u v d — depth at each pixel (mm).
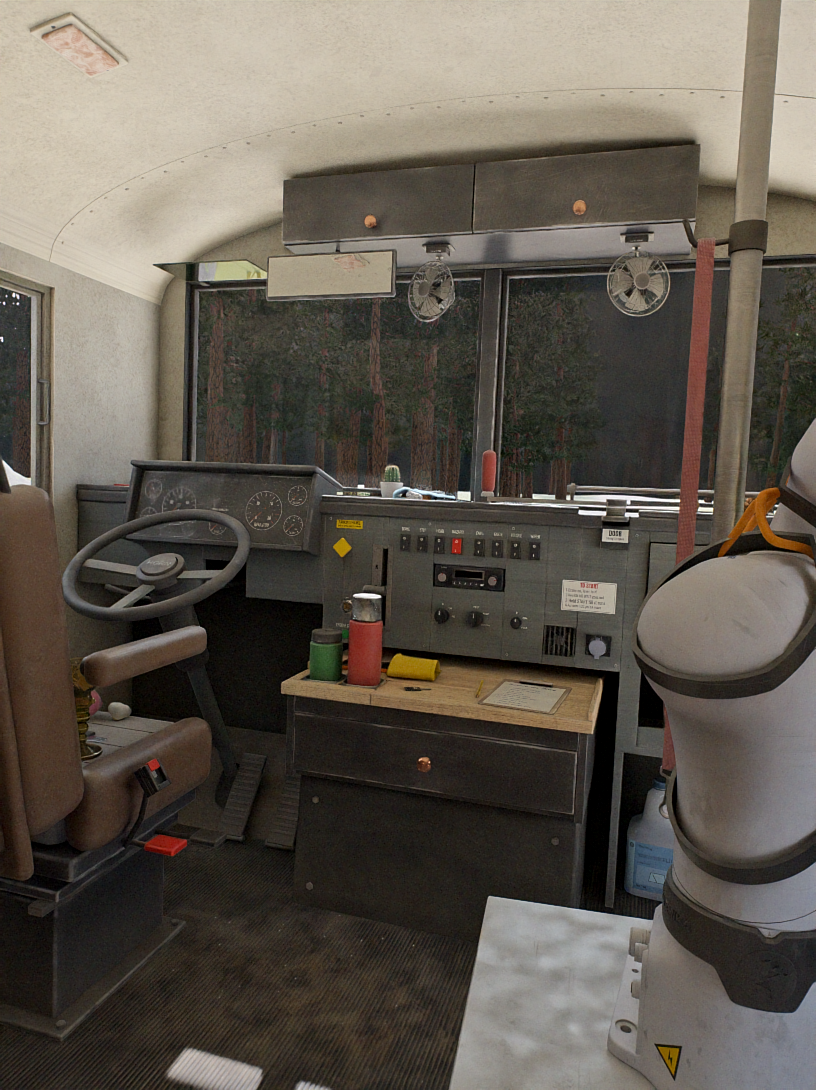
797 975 509
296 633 2444
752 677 440
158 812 1606
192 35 1549
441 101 1817
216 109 1828
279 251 2524
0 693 1178
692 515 859
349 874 1852
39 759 1236
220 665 2534
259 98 1795
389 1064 1376
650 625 489
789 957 508
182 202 2260
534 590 1940
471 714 1681
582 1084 555
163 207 2259
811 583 494
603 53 1569
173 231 2406
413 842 1808
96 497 2303
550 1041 597
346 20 1514
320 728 1809
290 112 1866
